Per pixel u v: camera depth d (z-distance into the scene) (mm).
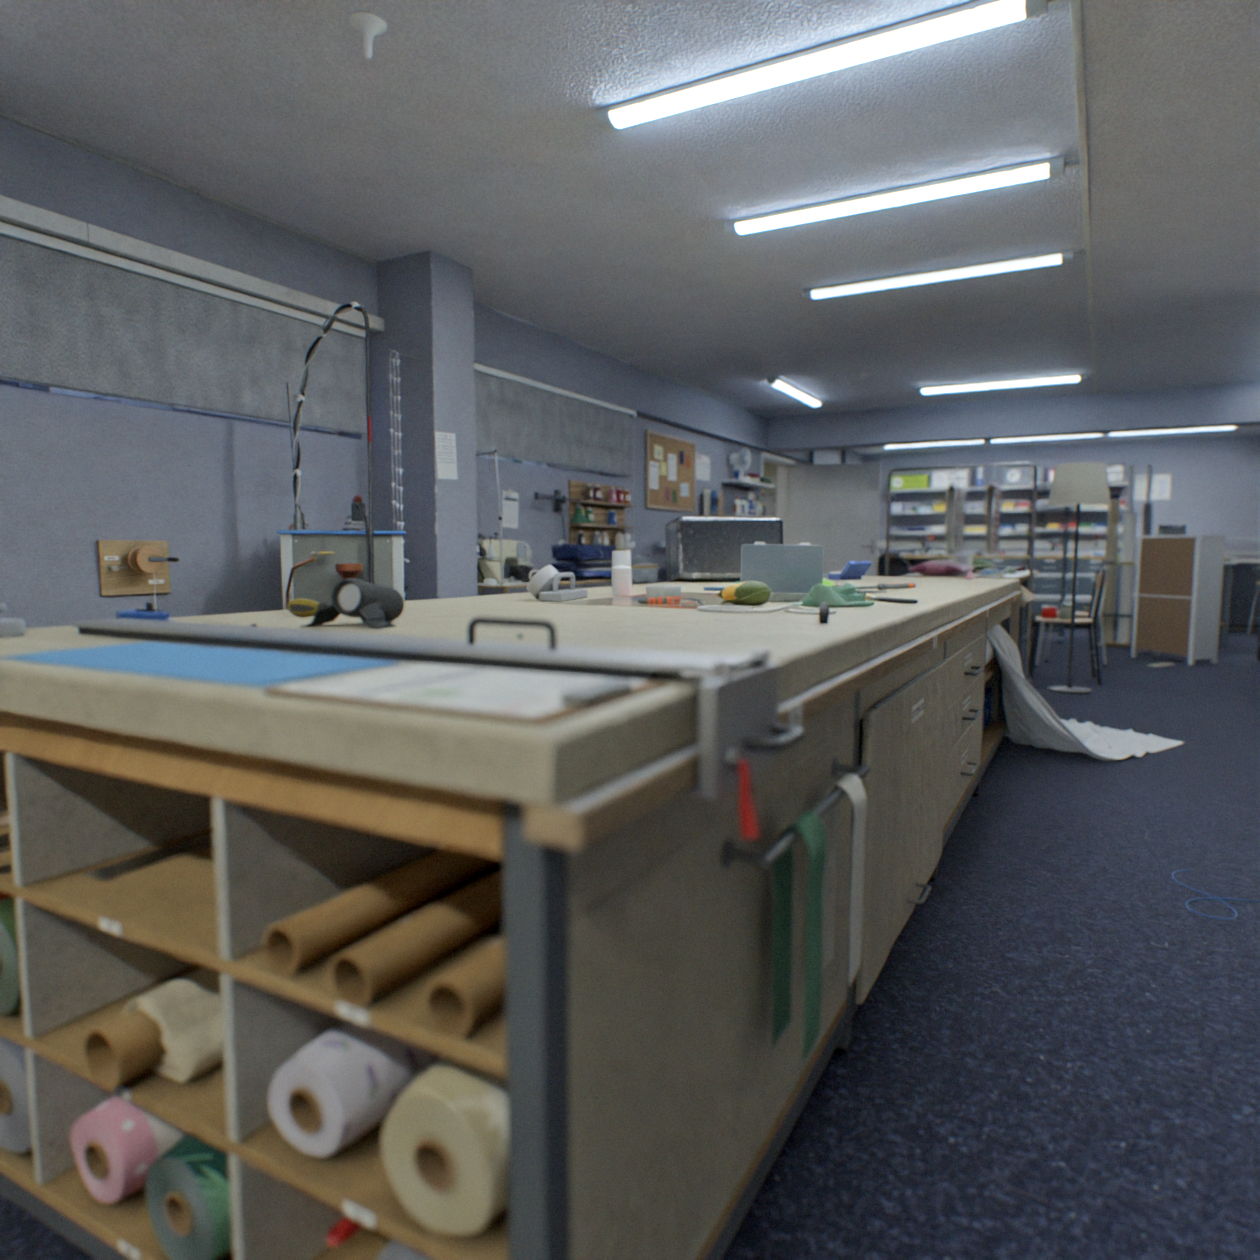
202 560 3452
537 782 651
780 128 2786
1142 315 4994
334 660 1044
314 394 3836
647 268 4172
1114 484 10584
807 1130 1436
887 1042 1693
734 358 6128
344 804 797
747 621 1668
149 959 1257
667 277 4309
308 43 2321
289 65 2427
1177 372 6589
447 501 4094
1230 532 10271
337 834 1026
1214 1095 1530
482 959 801
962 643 2766
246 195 3318
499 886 987
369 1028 949
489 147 2920
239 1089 922
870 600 2232
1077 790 3474
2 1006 1169
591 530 6032
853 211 3351
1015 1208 1266
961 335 5464
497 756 667
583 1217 778
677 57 2385
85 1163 1118
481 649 1002
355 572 3245
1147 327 5262
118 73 2469
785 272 4229
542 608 2023
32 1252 1185
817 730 1362
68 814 1148
